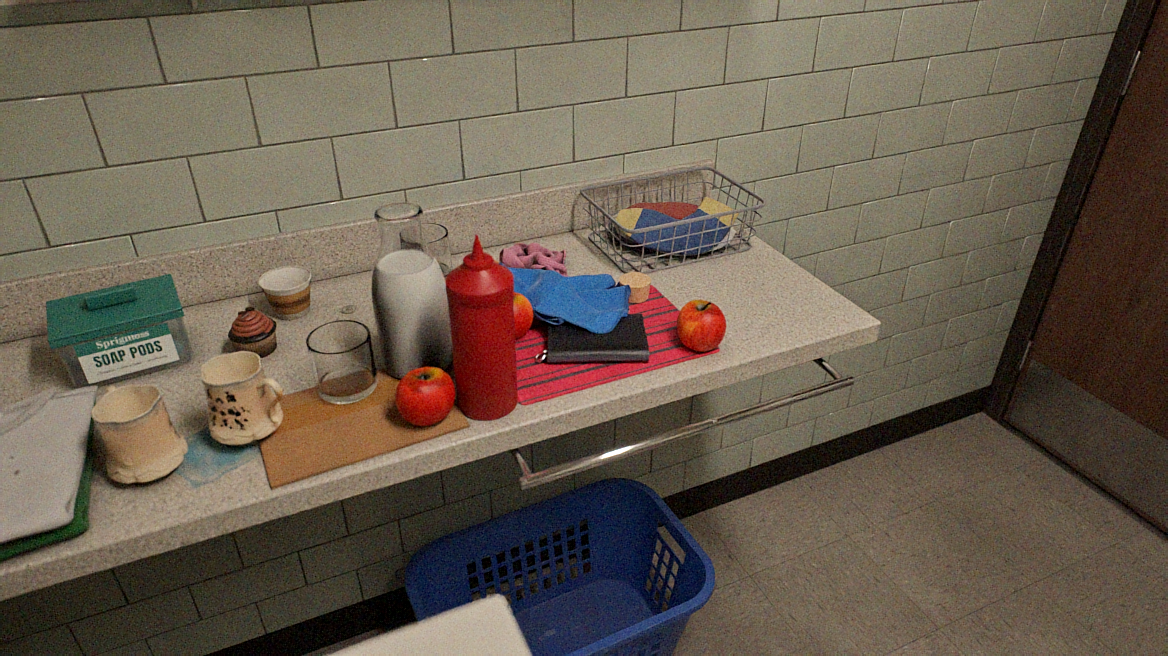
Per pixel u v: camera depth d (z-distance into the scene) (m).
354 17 1.130
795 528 2.041
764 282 1.297
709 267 1.340
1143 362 1.970
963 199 1.907
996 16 1.655
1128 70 1.833
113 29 1.017
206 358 1.106
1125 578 1.910
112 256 1.153
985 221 1.986
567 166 1.399
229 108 1.121
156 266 1.173
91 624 1.455
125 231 1.143
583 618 1.802
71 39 1.003
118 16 1.009
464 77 1.241
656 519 1.751
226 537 1.486
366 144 1.228
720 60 1.424
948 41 1.633
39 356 1.109
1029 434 2.327
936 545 1.995
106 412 0.882
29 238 1.095
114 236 1.142
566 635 1.764
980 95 1.754
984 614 1.821
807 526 2.047
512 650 0.504
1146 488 2.036
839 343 1.178
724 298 1.253
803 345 1.145
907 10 1.547
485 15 1.207
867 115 1.641
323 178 1.226
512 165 1.353
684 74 1.407
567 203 1.421
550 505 1.740
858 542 2.002
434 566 1.648
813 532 2.030
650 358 1.107
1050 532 2.033
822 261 1.804
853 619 1.808
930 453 2.287
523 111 1.314
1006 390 2.347
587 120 1.370
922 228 1.899
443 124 1.265
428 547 1.633
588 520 1.808
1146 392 1.980
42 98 1.022
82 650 1.478
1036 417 2.290
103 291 1.042
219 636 1.600
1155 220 1.868
